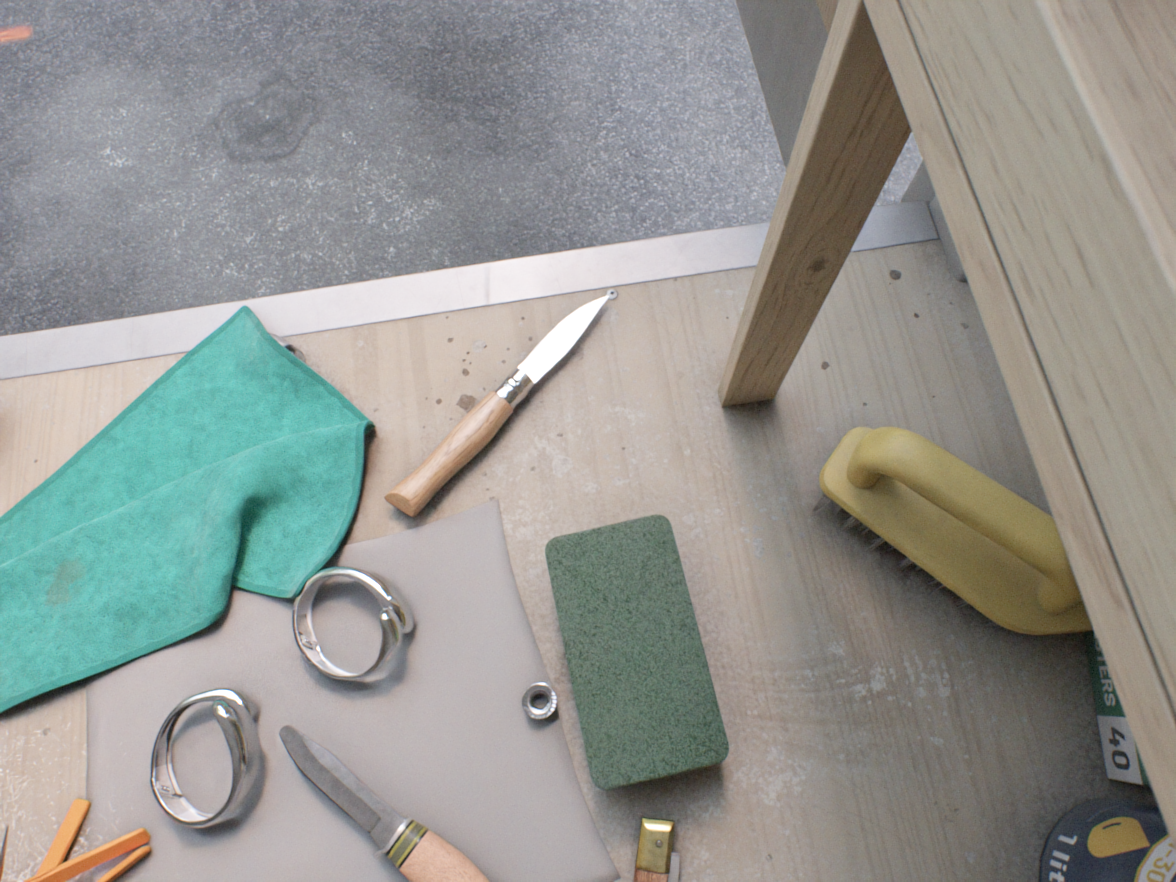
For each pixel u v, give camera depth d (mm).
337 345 482
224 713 376
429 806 389
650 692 363
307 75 1344
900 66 172
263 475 433
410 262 1204
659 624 373
